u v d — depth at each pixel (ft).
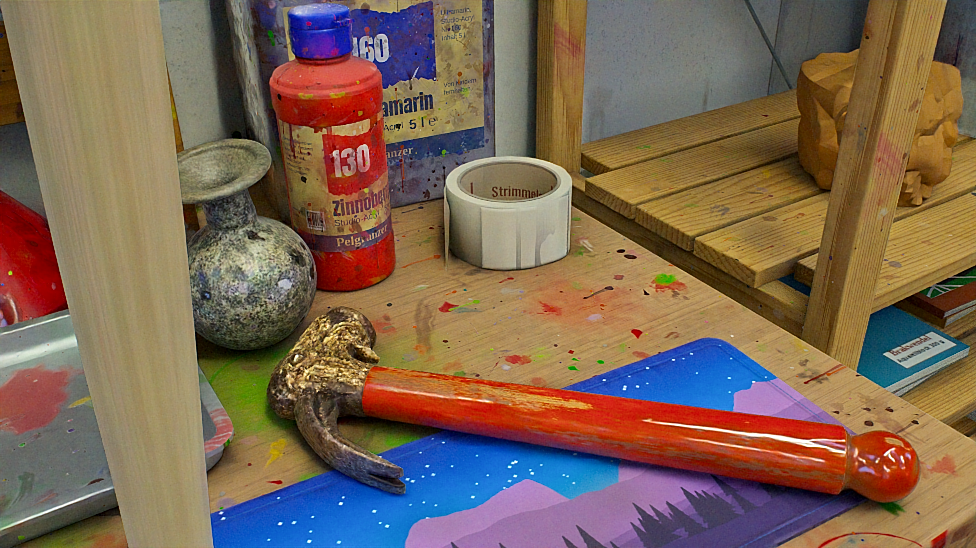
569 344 1.756
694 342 1.742
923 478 1.410
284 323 1.663
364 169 1.826
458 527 1.320
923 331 3.111
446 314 1.860
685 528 1.312
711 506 1.351
